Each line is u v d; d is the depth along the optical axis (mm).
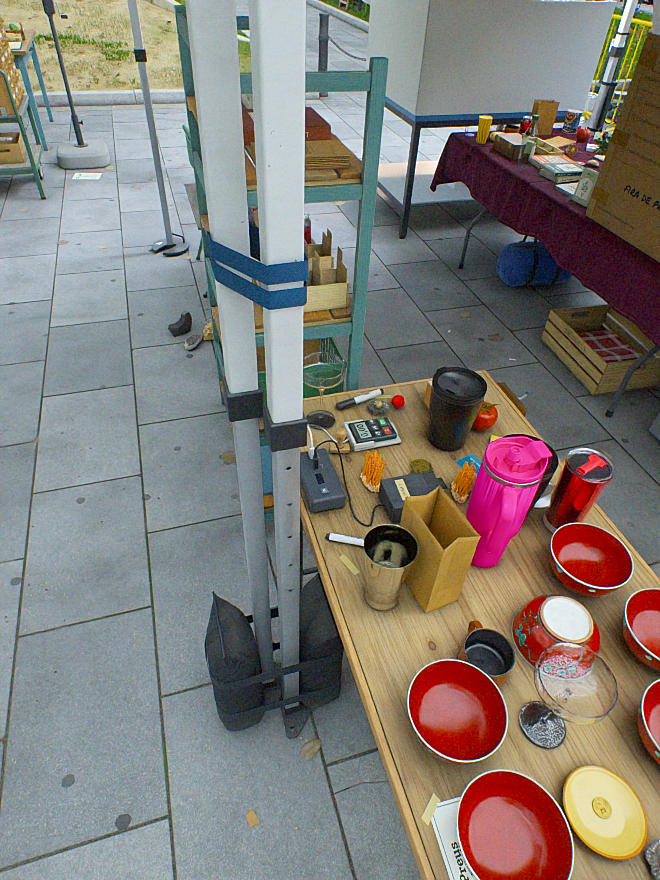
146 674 1648
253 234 757
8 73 3792
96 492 2148
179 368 2745
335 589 1034
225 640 1277
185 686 1628
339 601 1017
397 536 967
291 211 631
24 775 1446
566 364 2867
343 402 1403
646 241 2154
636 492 2262
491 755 839
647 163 2090
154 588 1857
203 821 1389
